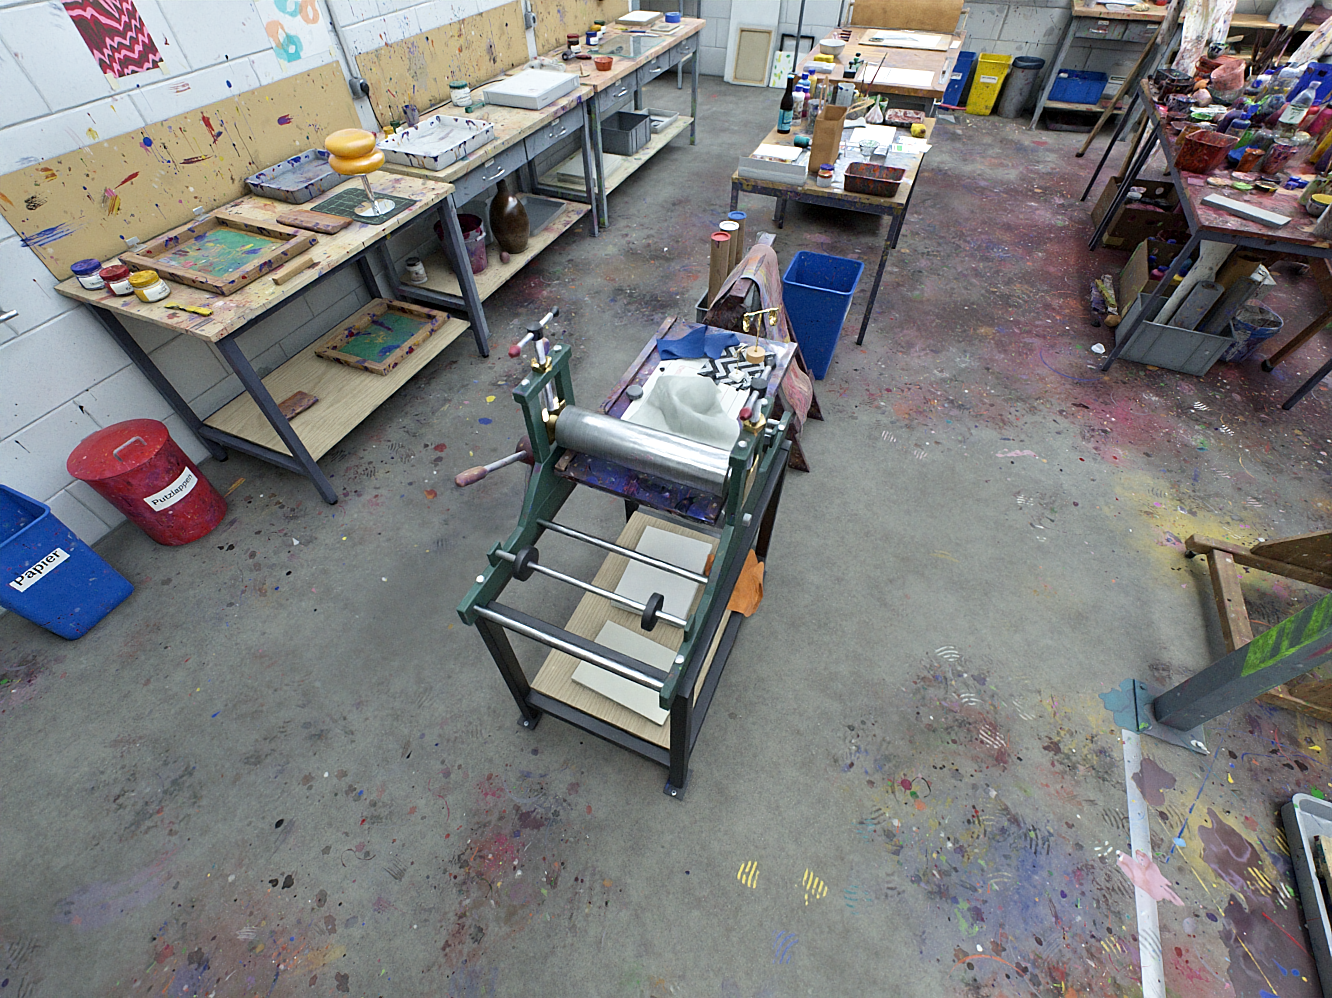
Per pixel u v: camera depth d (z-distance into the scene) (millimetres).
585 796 1677
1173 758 1728
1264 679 1503
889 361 3007
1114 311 3256
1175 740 1754
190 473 2203
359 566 2207
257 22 2259
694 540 1995
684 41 4305
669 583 1883
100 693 1892
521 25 3557
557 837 1610
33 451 2019
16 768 1743
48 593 1887
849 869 1554
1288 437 2611
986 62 5189
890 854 1575
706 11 6013
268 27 2297
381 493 2448
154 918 1499
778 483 1717
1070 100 5042
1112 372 2929
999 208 4170
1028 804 1652
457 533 2305
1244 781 1685
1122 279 3452
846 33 4023
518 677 1596
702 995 1390
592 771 1721
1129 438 2617
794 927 1474
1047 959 1427
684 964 1428
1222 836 1595
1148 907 1489
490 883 1542
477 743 1777
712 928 1474
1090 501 2379
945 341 3117
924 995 1386
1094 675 1897
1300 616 1404
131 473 2001
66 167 1879
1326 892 1507
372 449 2621
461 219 3197
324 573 2188
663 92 6044
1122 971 1411
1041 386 2862
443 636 2013
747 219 4096
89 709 1858
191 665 1953
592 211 3825
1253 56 3371
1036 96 5392
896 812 1642
